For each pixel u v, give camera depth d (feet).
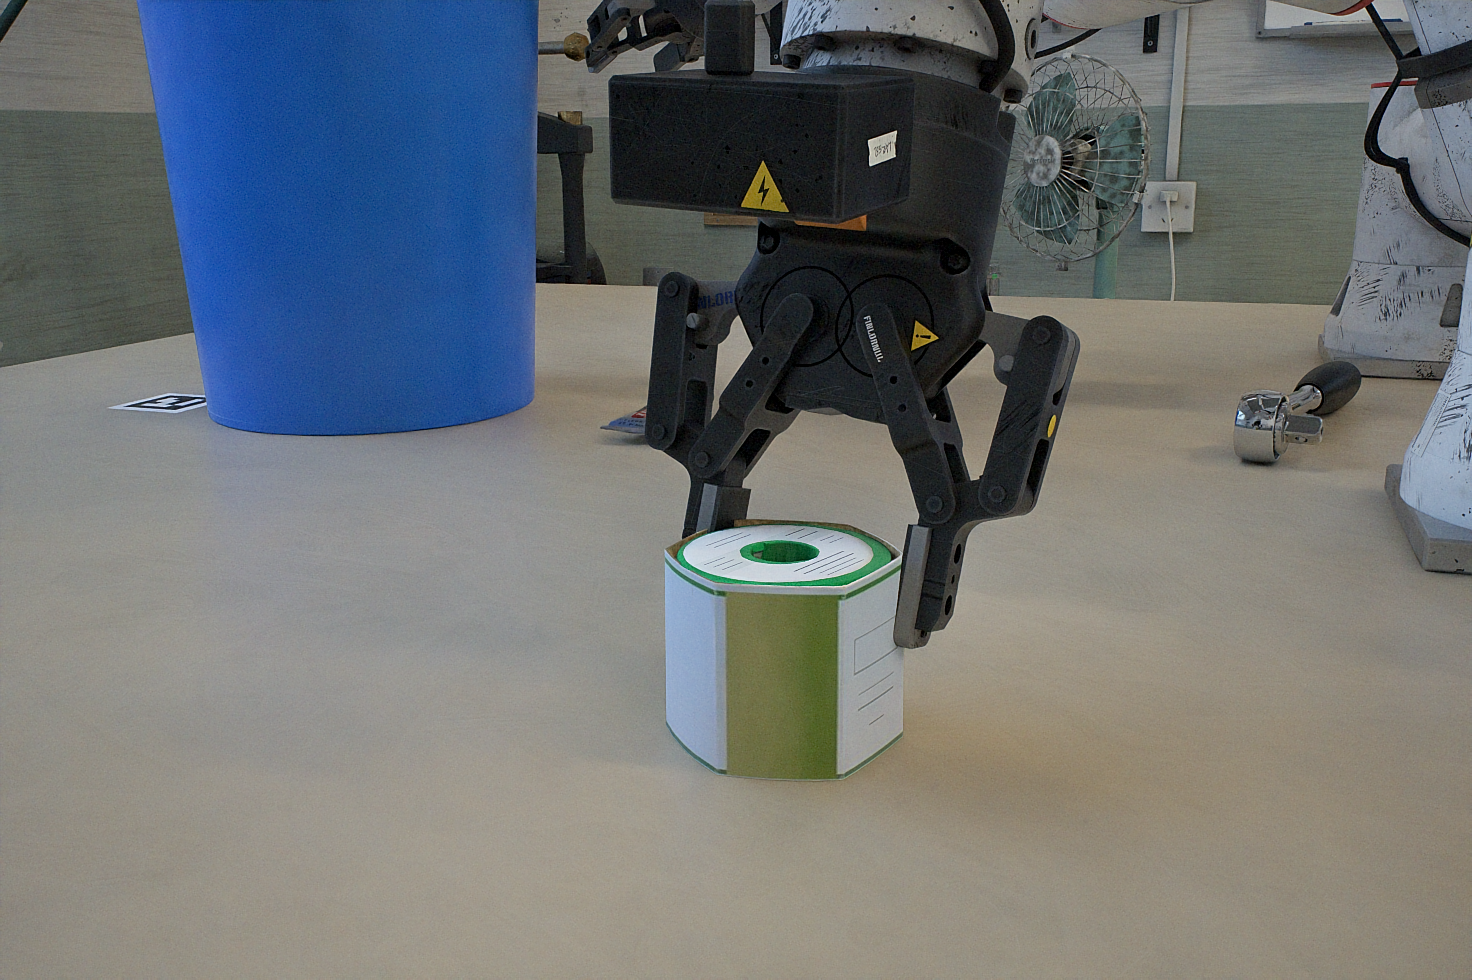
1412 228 3.333
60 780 1.265
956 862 1.105
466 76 2.719
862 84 1.009
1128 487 2.317
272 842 1.147
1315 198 7.237
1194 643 1.587
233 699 1.450
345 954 0.986
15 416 3.049
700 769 1.275
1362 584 1.794
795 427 2.846
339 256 2.691
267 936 1.009
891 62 1.247
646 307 5.070
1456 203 3.031
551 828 1.166
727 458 1.381
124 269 6.865
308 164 2.632
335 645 1.607
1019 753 1.302
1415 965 0.960
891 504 2.221
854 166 1.014
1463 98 2.857
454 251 2.792
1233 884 1.068
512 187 2.902
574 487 2.354
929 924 1.017
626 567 1.898
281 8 2.542
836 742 1.239
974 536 2.033
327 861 1.115
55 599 1.784
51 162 6.390
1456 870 1.085
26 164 6.259
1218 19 7.198
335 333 2.737
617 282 8.858
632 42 3.483
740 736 1.246
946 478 1.268
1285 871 1.086
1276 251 7.369
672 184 1.070
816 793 1.225
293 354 2.754
